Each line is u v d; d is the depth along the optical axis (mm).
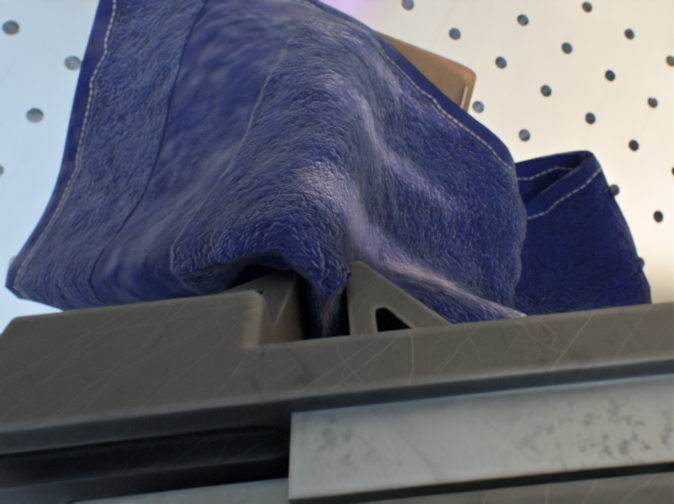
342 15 174
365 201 129
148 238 120
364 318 86
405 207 153
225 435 51
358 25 174
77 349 50
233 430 51
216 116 143
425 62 184
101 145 165
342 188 106
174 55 160
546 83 213
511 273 174
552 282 183
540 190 191
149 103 159
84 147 167
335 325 95
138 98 163
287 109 128
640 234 212
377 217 138
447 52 206
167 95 155
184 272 103
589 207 173
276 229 90
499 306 135
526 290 184
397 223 148
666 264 213
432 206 161
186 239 104
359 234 123
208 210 109
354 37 165
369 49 167
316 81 133
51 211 161
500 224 173
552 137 210
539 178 190
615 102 218
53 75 176
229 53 152
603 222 172
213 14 161
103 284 123
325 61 142
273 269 167
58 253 145
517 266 177
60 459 51
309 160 107
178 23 167
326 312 89
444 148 173
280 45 151
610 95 218
